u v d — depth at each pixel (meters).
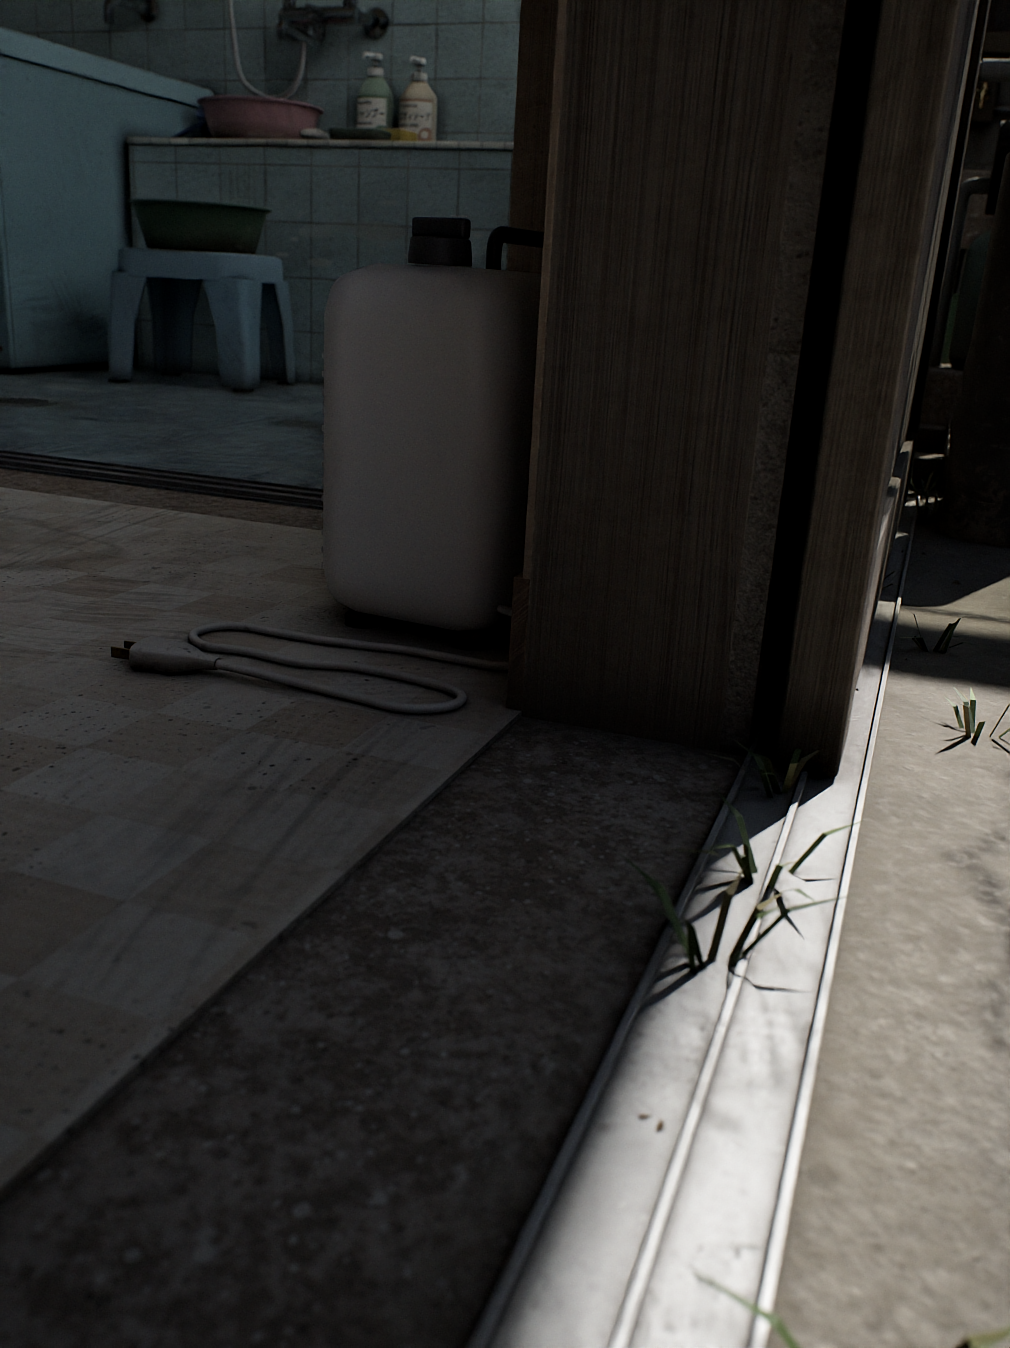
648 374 0.540
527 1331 0.249
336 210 2.332
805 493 0.644
